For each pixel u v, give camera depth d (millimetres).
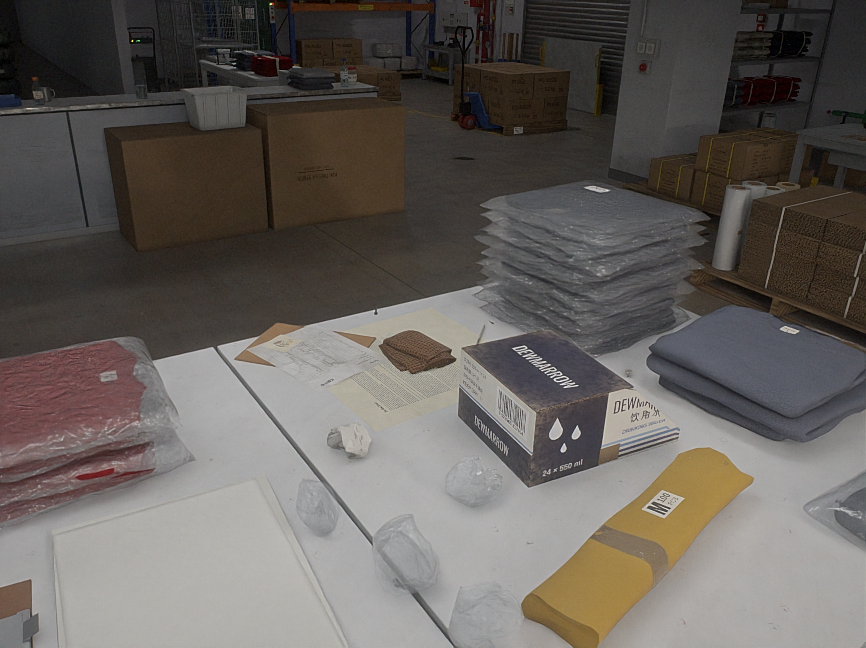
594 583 1052
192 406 1569
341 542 1202
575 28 10905
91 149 5170
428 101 11478
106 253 5003
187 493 1307
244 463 1391
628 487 1350
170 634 1011
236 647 994
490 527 1243
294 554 1156
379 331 1920
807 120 8169
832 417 1448
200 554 1151
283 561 1142
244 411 1556
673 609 1089
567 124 9898
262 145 5364
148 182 4896
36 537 1198
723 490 1260
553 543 1211
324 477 1359
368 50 14423
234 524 1216
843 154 5324
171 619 1035
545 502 1306
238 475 1357
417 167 7467
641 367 1772
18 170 4976
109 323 4012
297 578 1110
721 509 1257
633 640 1036
